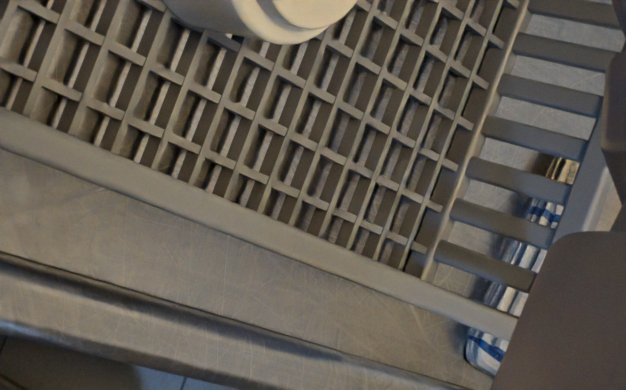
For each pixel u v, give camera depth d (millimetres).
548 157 830
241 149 613
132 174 451
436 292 600
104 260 584
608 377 131
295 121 635
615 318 136
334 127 675
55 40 523
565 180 828
